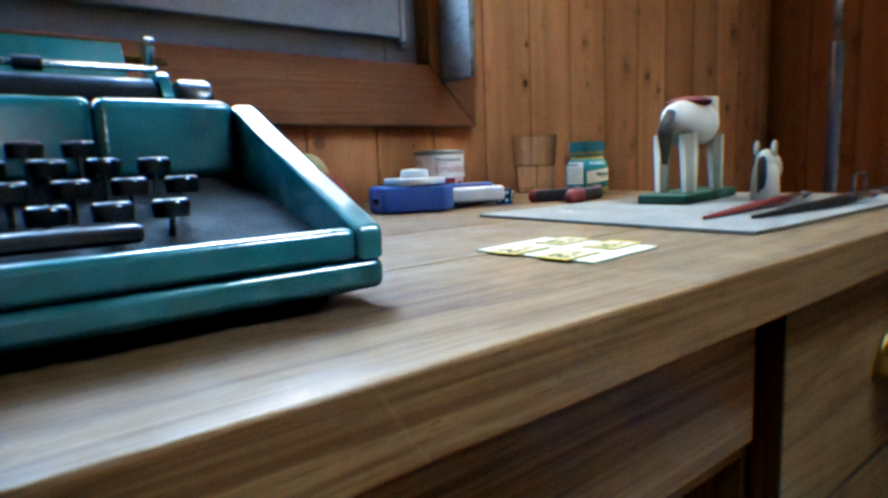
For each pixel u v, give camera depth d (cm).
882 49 144.3
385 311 21.6
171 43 69.3
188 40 73.7
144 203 25.0
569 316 19.9
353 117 84.7
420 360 16.0
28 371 16.4
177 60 69.8
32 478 10.5
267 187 28.0
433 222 54.0
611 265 29.0
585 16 116.1
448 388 16.0
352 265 22.0
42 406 13.8
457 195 69.2
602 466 27.0
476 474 22.1
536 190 74.5
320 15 82.2
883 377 47.0
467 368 16.4
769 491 36.8
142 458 11.4
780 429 35.8
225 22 76.3
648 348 21.8
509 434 23.0
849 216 45.8
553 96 112.4
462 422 16.4
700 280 24.7
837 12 110.4
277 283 20.1
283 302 20.5
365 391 14.4
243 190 28.6
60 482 10.6
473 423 16.7
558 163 114.9
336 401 13.9
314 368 15.7
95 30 67.6
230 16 74.8
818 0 153.7
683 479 31.7
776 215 45.4
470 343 17.3
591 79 118.8
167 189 23.4
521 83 107.0
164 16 71.8
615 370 20.7
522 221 51.7
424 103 92.1
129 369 16.2
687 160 60.5
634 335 21.2
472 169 101.6
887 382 47.7
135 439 11.9
